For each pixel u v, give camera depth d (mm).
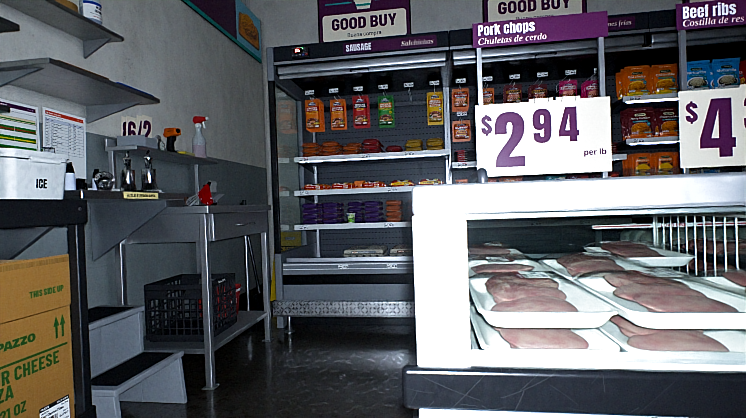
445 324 556
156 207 1915
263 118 4016
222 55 3265
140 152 2125
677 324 595
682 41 1385
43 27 1758
